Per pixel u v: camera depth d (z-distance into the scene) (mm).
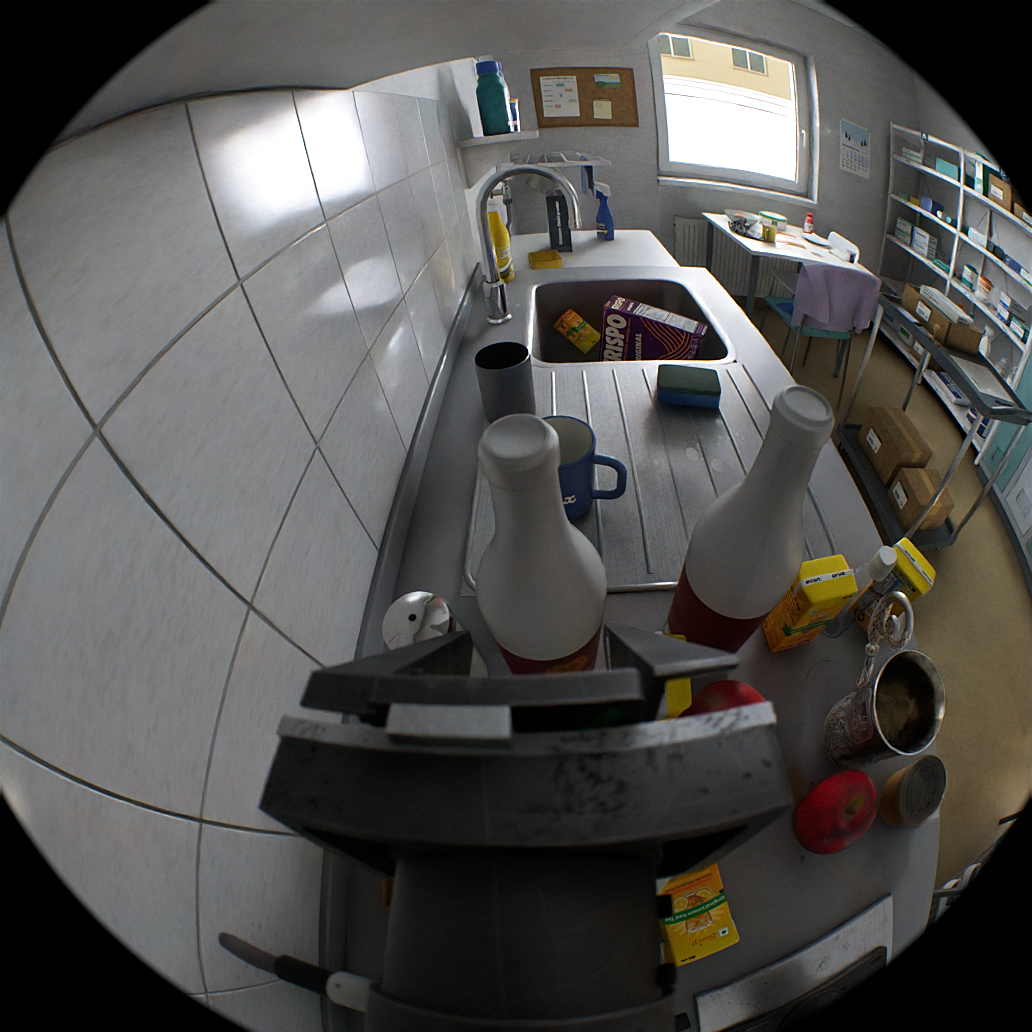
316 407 338
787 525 216
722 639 294
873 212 1800
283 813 57
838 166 1634
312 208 293
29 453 86
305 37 106
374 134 381
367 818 58
